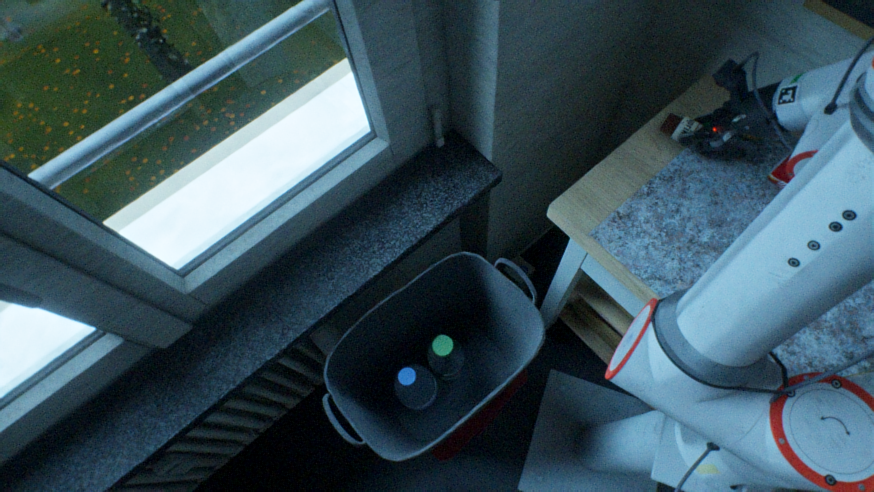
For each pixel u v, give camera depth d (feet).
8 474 2.640
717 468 2.030
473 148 3.219
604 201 2.823
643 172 2.877
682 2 3.055
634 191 2.833
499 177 3.142
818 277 1.194
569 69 2.971
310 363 4.082
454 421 3.854
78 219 1.898
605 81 3.506
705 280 1.525
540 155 3.689
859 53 1.676
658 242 2.688
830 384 1.641
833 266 1.156
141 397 2.746
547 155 3.792
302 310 2.871
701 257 2.634
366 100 2.546
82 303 2.083
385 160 2.939
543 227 5.336
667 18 3.210
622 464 3.381
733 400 1.665
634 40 3.328
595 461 4.096
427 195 3.108
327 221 3.098
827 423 1.596
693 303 1.565
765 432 1.639
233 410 3.693
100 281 2.088
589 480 4.629
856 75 1.944
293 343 2.832
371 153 2.829
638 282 2.620
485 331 4.076
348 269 2.951
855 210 1.059
